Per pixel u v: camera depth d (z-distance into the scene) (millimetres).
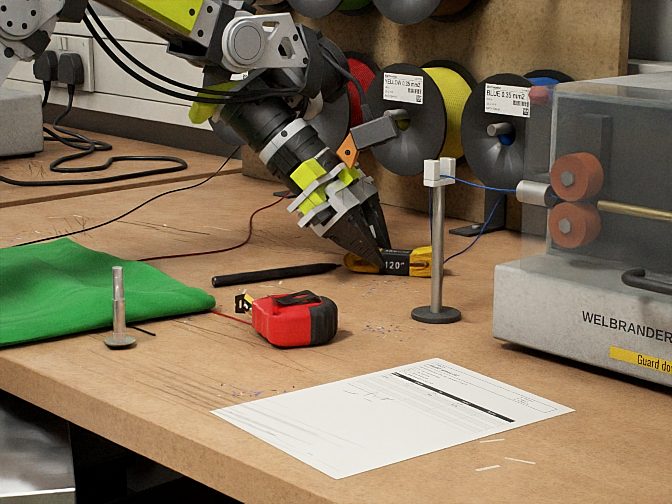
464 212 1562
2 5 1080
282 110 1303
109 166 1914
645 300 963
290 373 1011
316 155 1296
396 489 799
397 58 1602
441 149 1468
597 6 1385
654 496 792
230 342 1087
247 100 1285
